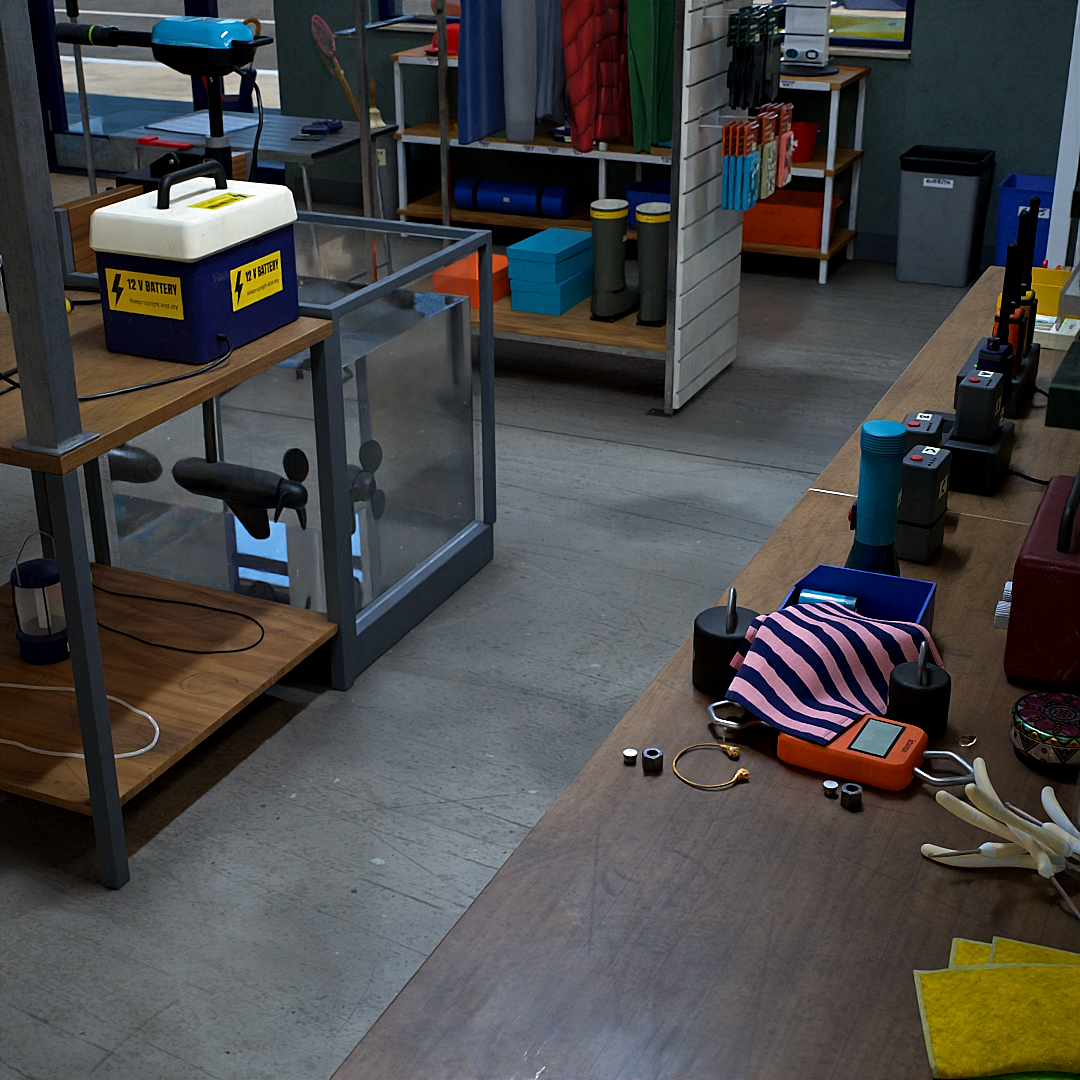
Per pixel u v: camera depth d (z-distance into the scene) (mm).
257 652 3250
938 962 1233
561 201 6729
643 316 5029
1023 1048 1114
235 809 3027
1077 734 1456
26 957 2641
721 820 1406
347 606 3368
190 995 2554
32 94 2309
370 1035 1163
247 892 2796
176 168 3515
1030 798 1435
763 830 1392
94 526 3608
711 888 1318
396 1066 1134
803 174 6171
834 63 6403
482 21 4922
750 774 1472
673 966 1230
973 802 1288
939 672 1532
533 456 4657
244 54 3384
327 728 3291
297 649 3261
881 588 1718
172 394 2734
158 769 2867
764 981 1214
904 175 6161
